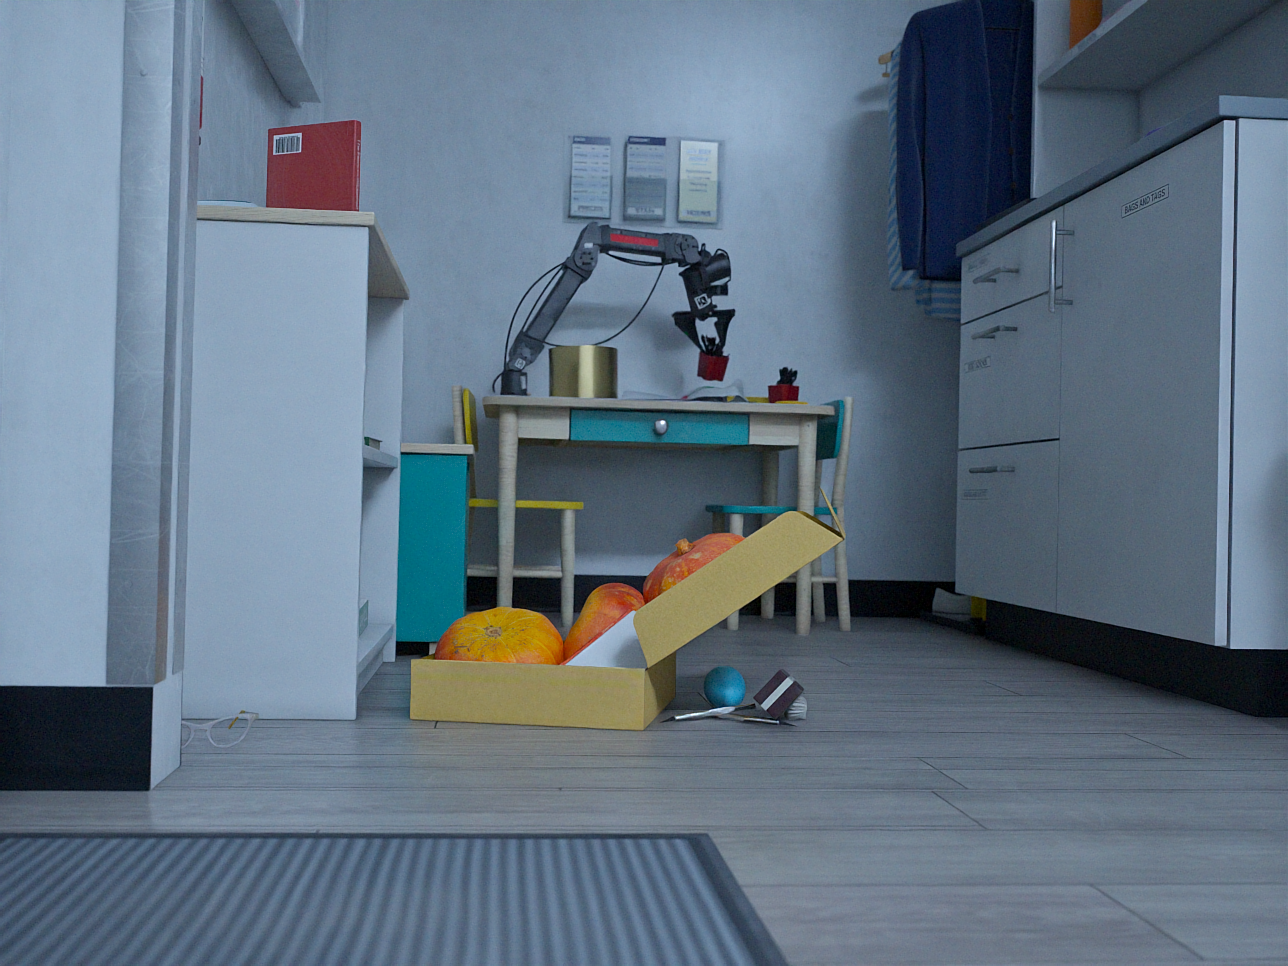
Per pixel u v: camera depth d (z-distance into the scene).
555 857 1.098
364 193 3.564
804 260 3.677
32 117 1.340
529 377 3.600
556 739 1.679
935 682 2.322
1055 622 2.741
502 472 3.071
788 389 3.355
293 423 1.783
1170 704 2.119
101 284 1.345
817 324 3.679
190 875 1.022
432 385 3.575
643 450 3.628
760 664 2.526
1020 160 3.277
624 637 1.818
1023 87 3.278
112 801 1.288
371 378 2.427
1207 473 2.023
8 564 1.333
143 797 1.308
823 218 3.684
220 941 0.873
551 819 1.257
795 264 3.675
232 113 2.388
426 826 1.219
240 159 2.468
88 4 1.347
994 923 0.971
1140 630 2.375
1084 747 1.711
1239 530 1.993
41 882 0.994
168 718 1.408
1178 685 2.237
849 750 1.651
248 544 1.775
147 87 1.350
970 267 3.088
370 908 0.950
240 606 1.773
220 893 0.977
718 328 3.334
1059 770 1.555
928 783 1.463
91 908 0.935
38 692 1.331
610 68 3.632
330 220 1.785
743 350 3.658
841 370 3.683
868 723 1.862
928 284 3.328
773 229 3.670
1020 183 3.276
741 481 3.653
